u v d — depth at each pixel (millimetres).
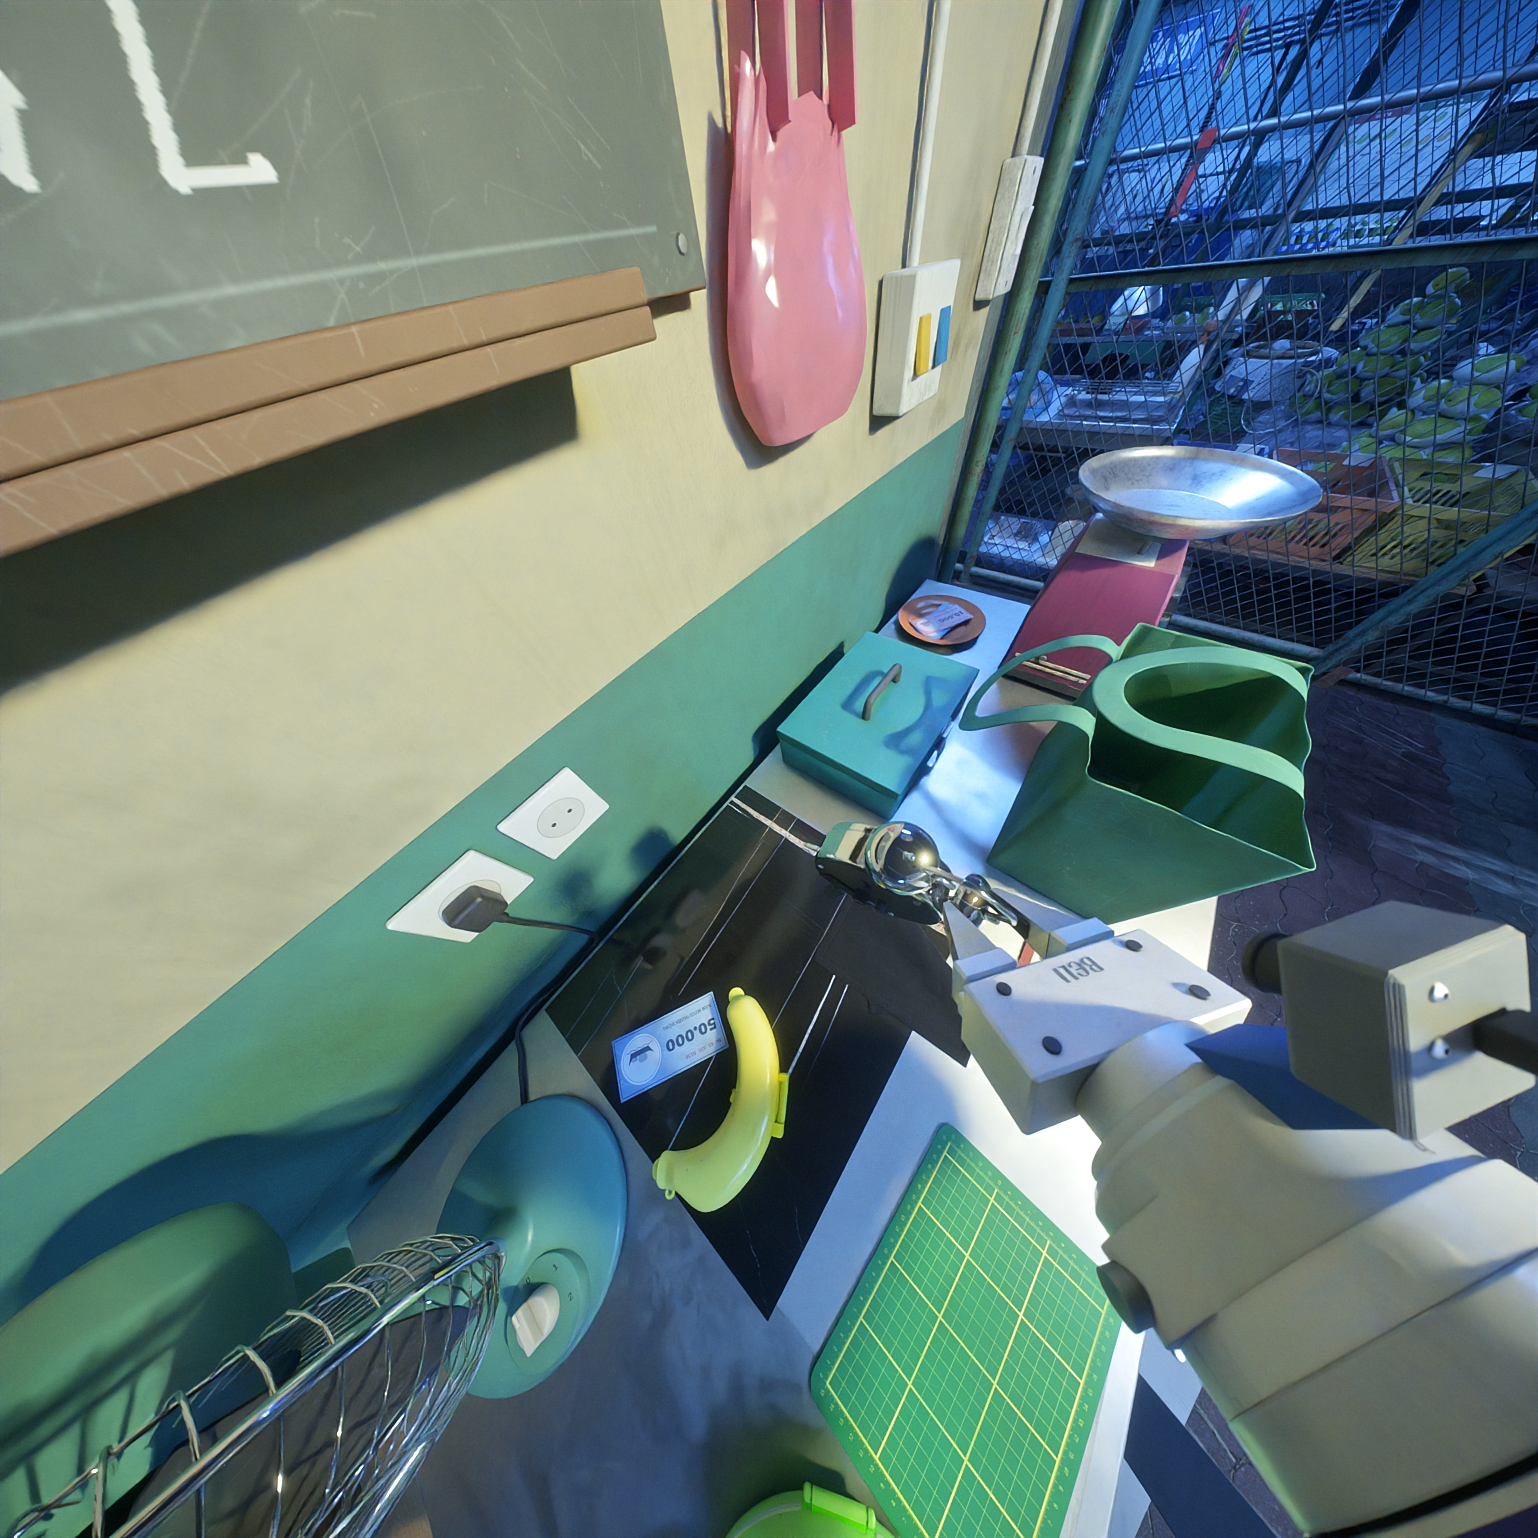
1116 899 389
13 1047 171
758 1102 357
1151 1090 111
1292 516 375
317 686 202
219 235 118
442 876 302
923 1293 302
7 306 100
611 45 163
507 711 295
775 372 282
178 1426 144
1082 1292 291
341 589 193
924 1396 273
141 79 99
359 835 251
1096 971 153
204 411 100
